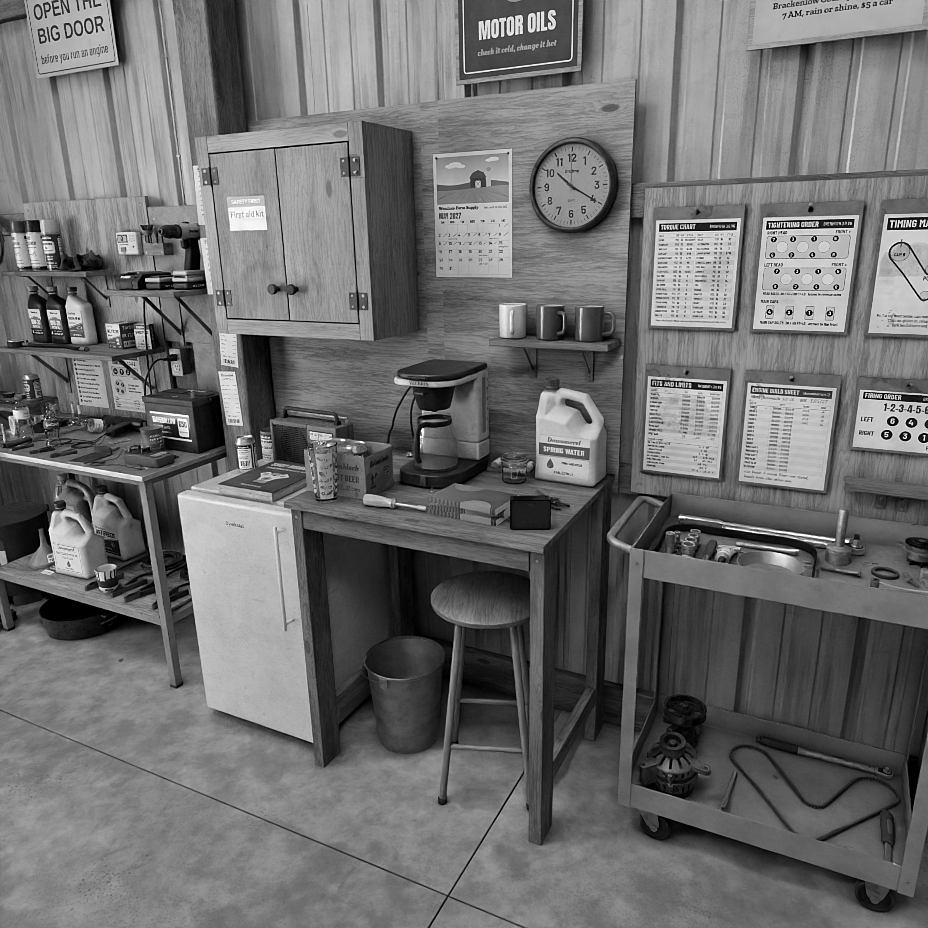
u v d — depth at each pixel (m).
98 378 3.219
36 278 3.223
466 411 2.257
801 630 2.200
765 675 2.288
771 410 2.009
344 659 2.501
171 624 2.742
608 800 2.207
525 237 2.198
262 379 2.755
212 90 2.400
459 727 2.547
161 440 2.765
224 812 2.192
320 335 2.297
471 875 1.958
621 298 2.120
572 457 2.152
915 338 1.823
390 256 2.241
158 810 2.205
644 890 1.903
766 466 2.054
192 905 1.888
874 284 1.822
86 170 2.993
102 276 3.031
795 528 2.055
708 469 2.128
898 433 1.887
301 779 2.319
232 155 2.261
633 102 1.966
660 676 2.372
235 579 2.366
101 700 2.740
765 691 2.303
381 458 2.135
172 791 2.280
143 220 2.852
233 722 2.599
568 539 2.466
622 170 2.025
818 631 2.179
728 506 2.122
